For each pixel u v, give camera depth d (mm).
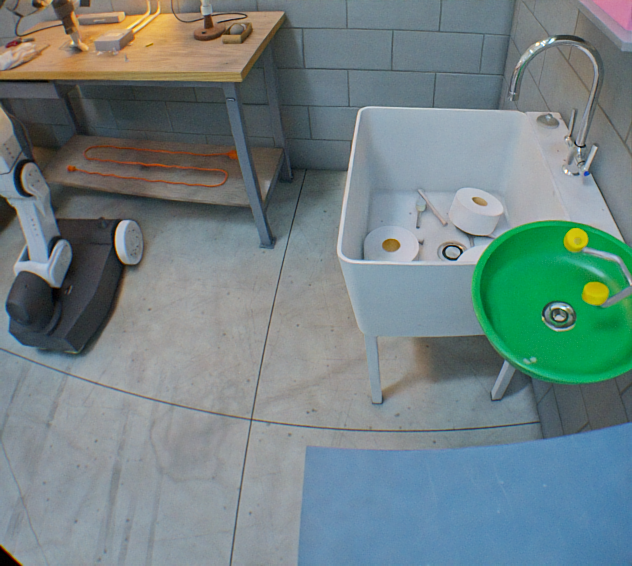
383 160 1324
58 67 1238
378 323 915
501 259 674
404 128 1275
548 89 1405
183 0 1723
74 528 597
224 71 1282
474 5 1845
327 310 1538
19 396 876
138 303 1388
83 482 730
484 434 1145
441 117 1265
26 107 1927
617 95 929
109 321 1278
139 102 1979
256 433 1059
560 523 344
